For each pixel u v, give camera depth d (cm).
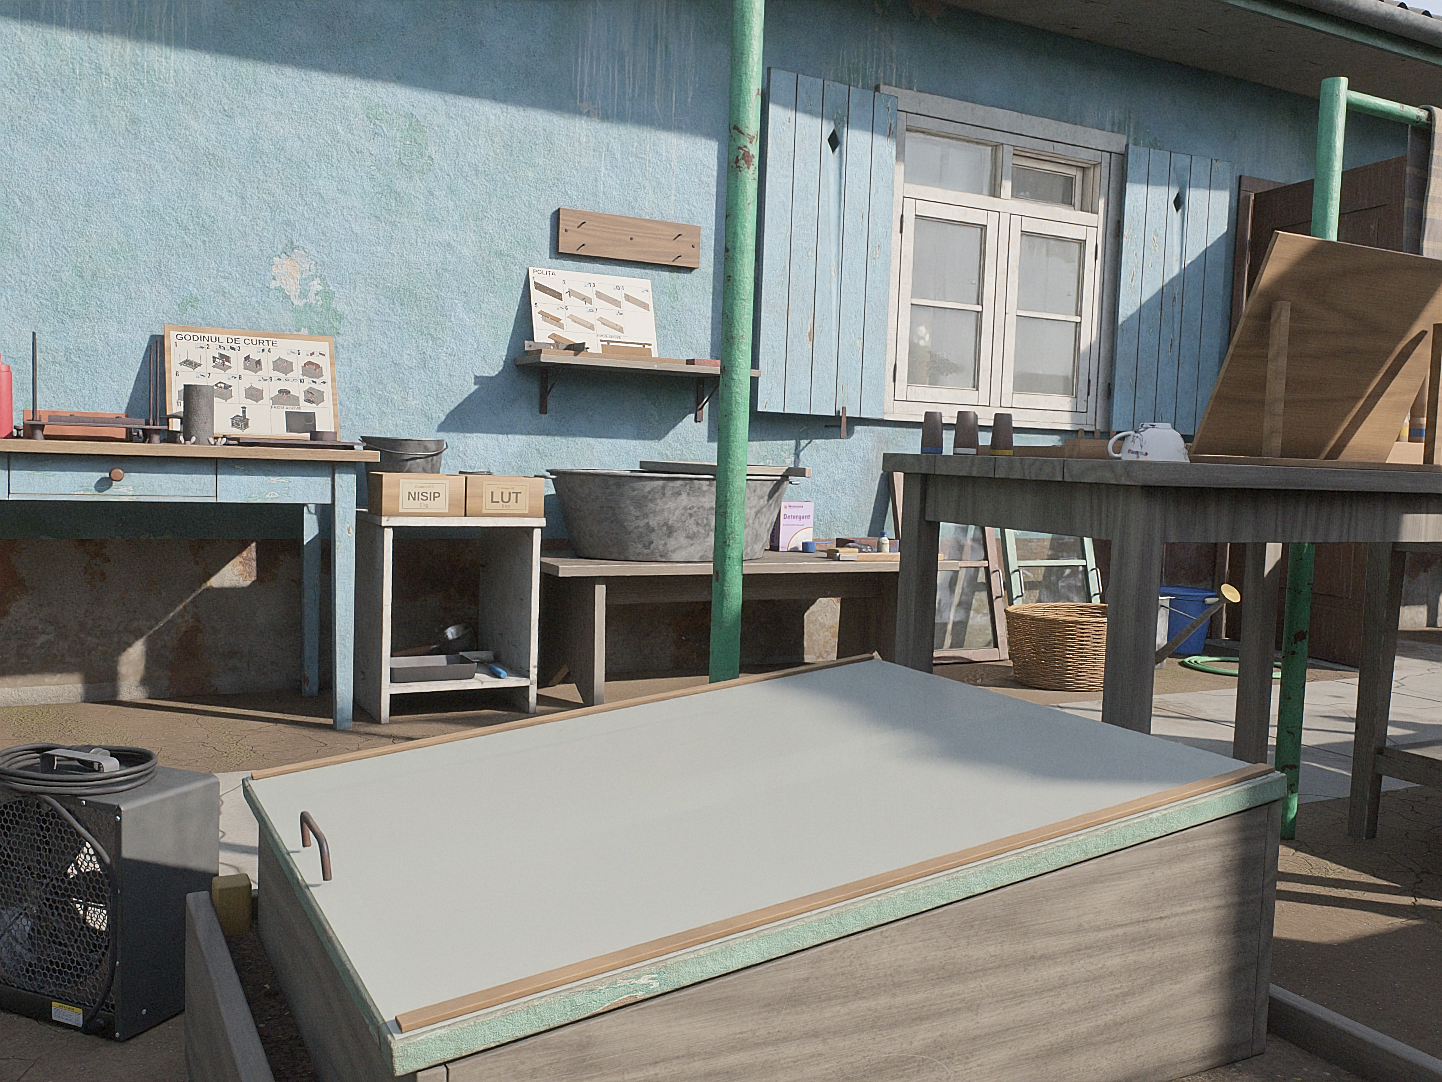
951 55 466.9
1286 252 174.5
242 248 356.0
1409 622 625.9
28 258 331.4
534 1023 87.5
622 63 405.6
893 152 447.6
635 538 366.4
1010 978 109.1
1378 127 584.7
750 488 376.5
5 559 334.4
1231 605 555.7
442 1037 84.4
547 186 397.2
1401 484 188.7
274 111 357.1
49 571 339.6
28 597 337.7
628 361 388.9
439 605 391.4
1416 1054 118.5
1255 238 544.4
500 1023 86.3
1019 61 482.2
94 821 153.8
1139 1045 117.5
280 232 360.5
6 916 167.4
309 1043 118.1
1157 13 464.6
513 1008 86.8
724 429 195.3
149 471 299.1
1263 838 123.5
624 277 411.6
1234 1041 123.9
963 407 479.2
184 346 345.6
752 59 191.1
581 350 382.7
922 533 209.7
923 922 104.0
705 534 371.9
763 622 447.6
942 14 463.5
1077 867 111.9
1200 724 370.8
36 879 158.1
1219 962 121.9
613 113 405.6
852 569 395.0
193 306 351.2
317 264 366.0
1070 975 112.5
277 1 355.3
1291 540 183.6
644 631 425.5
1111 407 508.8
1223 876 121.2
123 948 153.4
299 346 360.8
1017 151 486.8
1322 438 196.5
